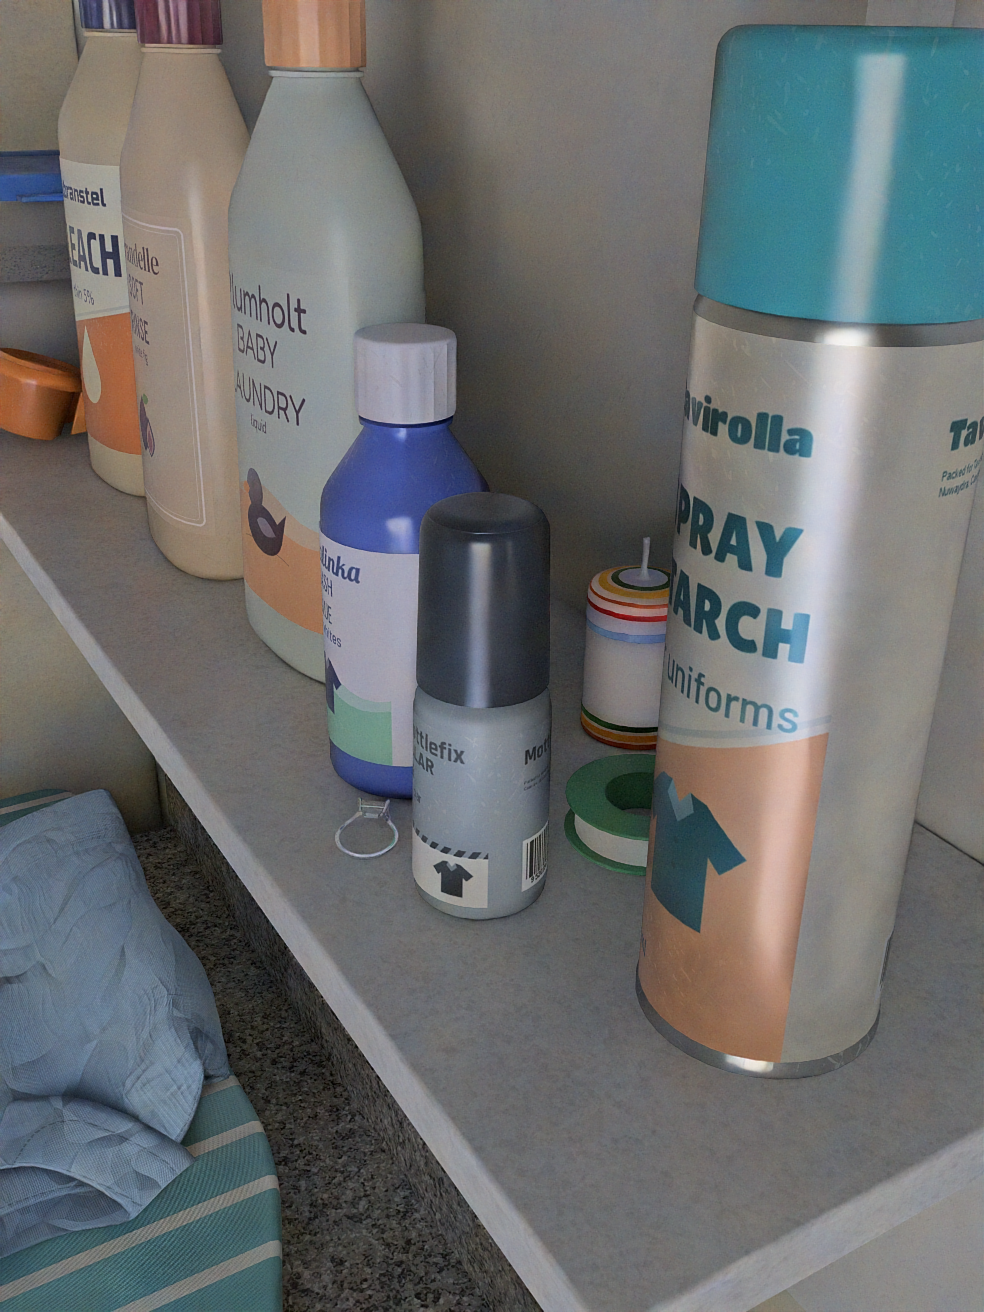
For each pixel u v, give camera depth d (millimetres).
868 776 288
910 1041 336
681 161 465
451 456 402
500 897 374
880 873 304
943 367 249
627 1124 309
